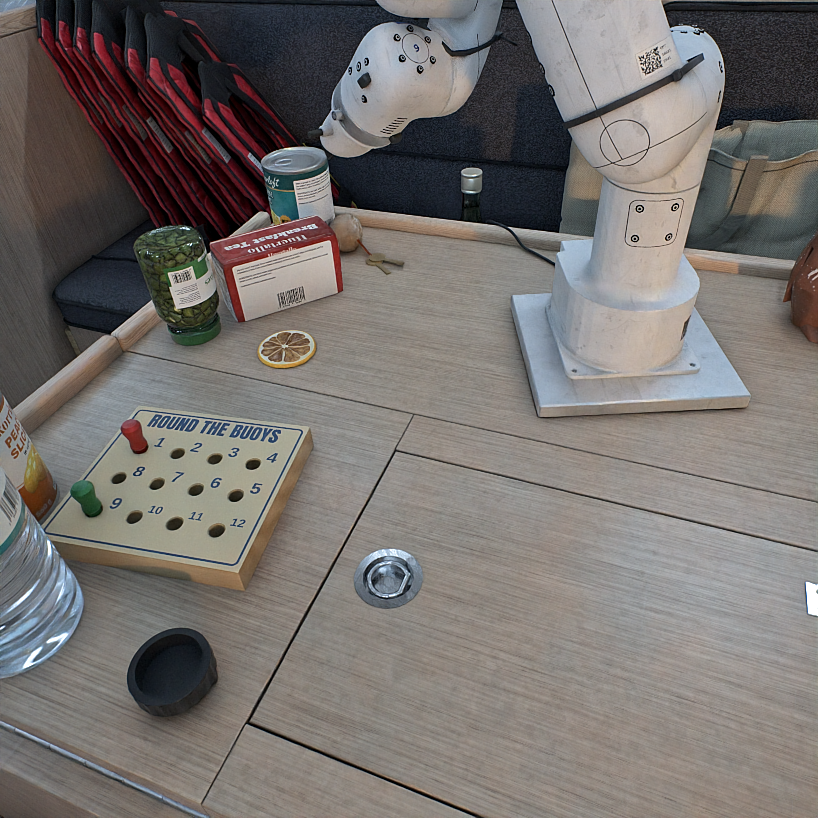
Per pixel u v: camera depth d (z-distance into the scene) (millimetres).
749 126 1091
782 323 709
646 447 580
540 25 410
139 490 540
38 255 1375
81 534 508
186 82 1177
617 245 572
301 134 1539
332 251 765
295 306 786
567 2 391
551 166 1378
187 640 438
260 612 476
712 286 772
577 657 438
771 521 513
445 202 1508
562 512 530
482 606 470
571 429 602
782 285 766
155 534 504
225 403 655
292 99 1492
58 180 1383
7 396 1374
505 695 421
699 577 479
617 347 609
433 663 440
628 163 437
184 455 568
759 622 450
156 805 406
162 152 1240
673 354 628
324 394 660
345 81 627
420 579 488
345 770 393
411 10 547
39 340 1420
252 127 1362
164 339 746
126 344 735
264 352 712
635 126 418
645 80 401
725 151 1110
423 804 377
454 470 571
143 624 474
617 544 504
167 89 1104
